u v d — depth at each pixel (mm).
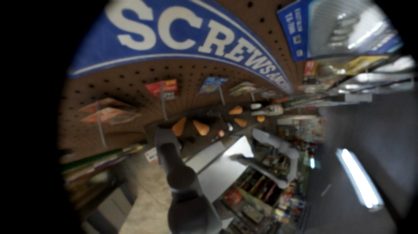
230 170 605
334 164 967
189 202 60
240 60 103
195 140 380
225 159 569
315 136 2437
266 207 827
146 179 415
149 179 455
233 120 613
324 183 1195
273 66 133
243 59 101
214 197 475
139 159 390
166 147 142
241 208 2074
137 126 121
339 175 620
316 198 1260
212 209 61
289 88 367
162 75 56
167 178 71
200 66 89
